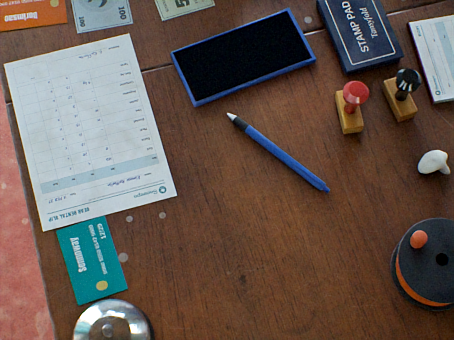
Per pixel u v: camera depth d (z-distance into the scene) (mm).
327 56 1019
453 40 1021
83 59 1010
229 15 1036
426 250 894
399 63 1017
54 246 929
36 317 1855
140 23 1030
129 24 1029
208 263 926
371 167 969
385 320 908
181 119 986
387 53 1005
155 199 950
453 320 909
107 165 963
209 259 928
